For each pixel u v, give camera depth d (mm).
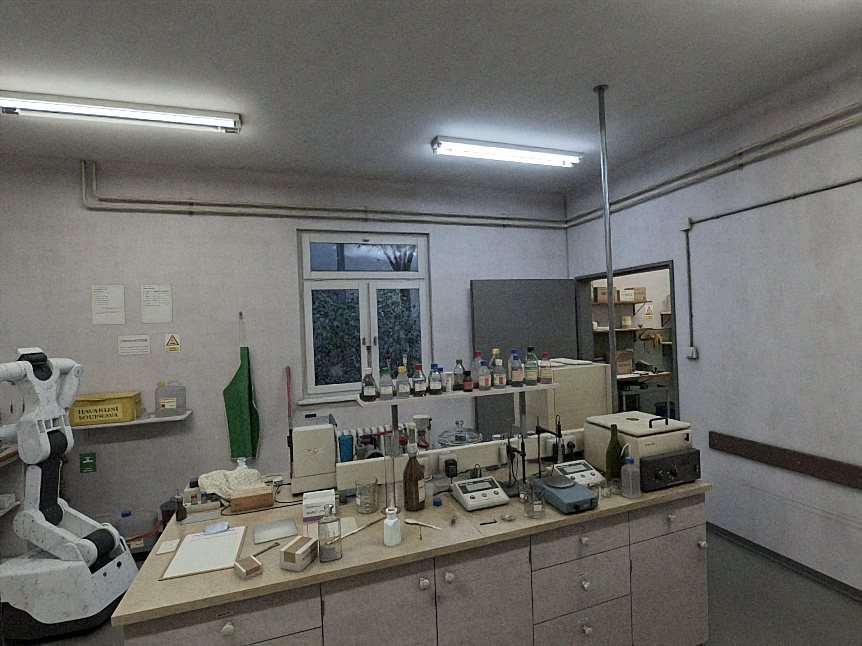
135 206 3137
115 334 3133
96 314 3092
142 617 1165
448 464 1930
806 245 2391
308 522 1682
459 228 4069
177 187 3286
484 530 1563
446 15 1766
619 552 1737
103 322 3106
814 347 2372
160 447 3215
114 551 2461
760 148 2606
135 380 3170
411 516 1703
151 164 3176
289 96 2342
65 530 2420
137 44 1850
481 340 3991
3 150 2811
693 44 2007
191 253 3311
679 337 3218
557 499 1698
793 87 2384
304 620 1326
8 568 2159
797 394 2462
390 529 1472
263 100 2370
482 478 1897
